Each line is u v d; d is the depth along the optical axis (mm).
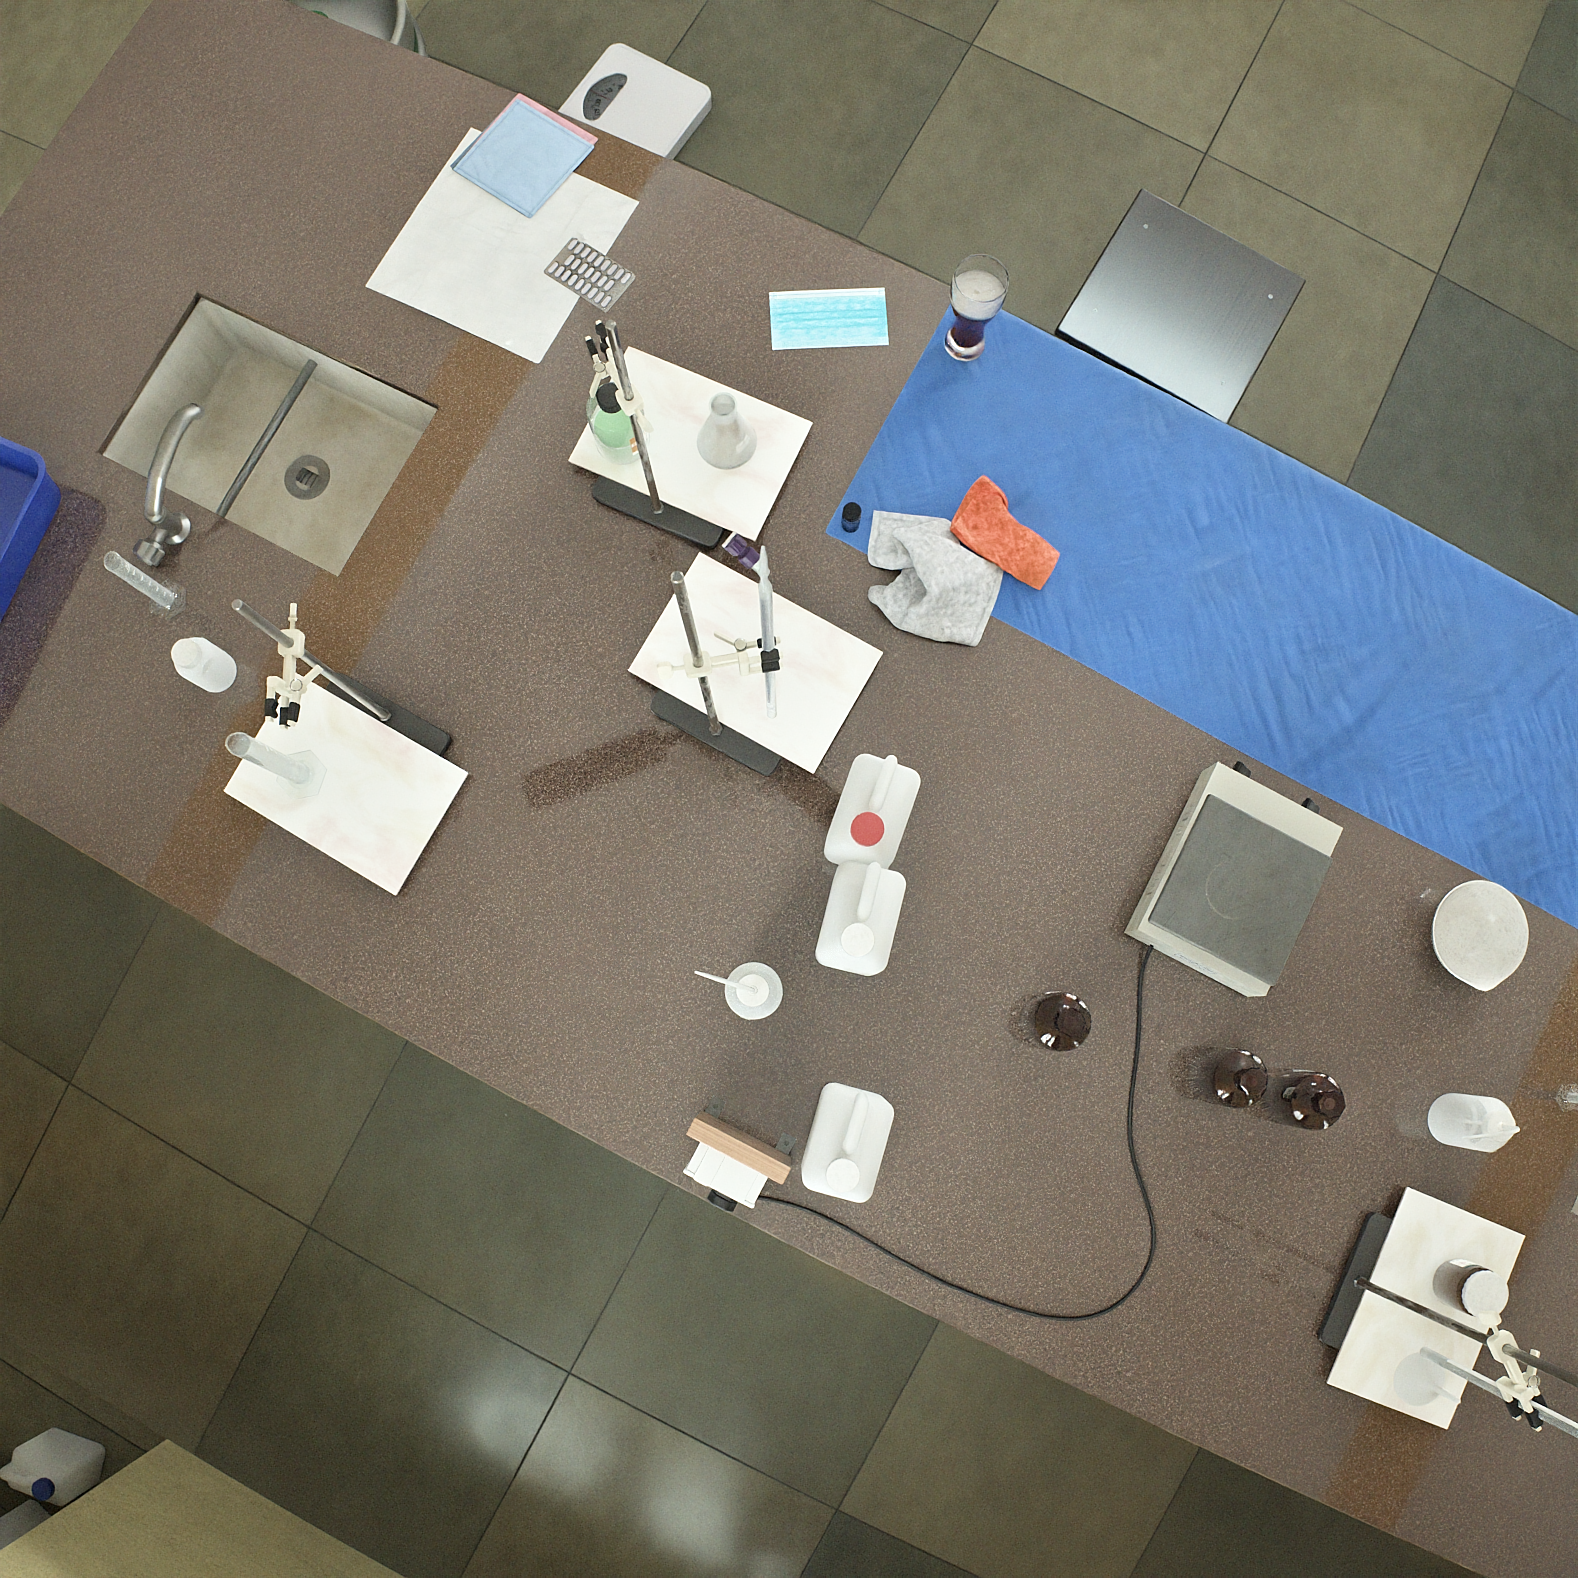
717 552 2156
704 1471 2835
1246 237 3196
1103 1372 2002
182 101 2258
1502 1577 1960
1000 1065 2060
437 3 3267
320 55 2269
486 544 2155
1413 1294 1989
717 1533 2818
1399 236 3202
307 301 2208
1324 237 3199
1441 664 2141
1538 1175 2041
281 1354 2857
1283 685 2134
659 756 2115
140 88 2262
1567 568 3098
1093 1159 2043
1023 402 2190
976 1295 2011
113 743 2112
